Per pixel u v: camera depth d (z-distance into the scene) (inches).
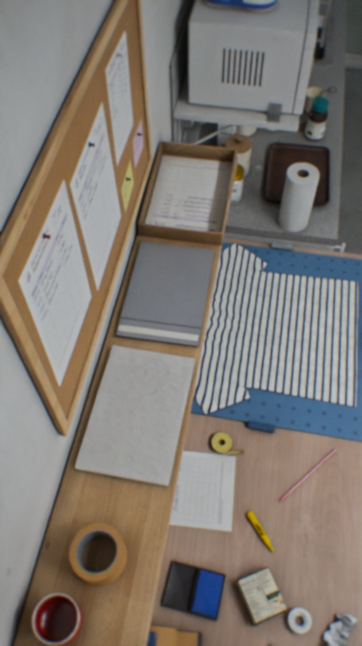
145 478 44.73
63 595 38.69
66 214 36.24
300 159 91.46
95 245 43.66
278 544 59.78
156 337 51.92
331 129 95.75
